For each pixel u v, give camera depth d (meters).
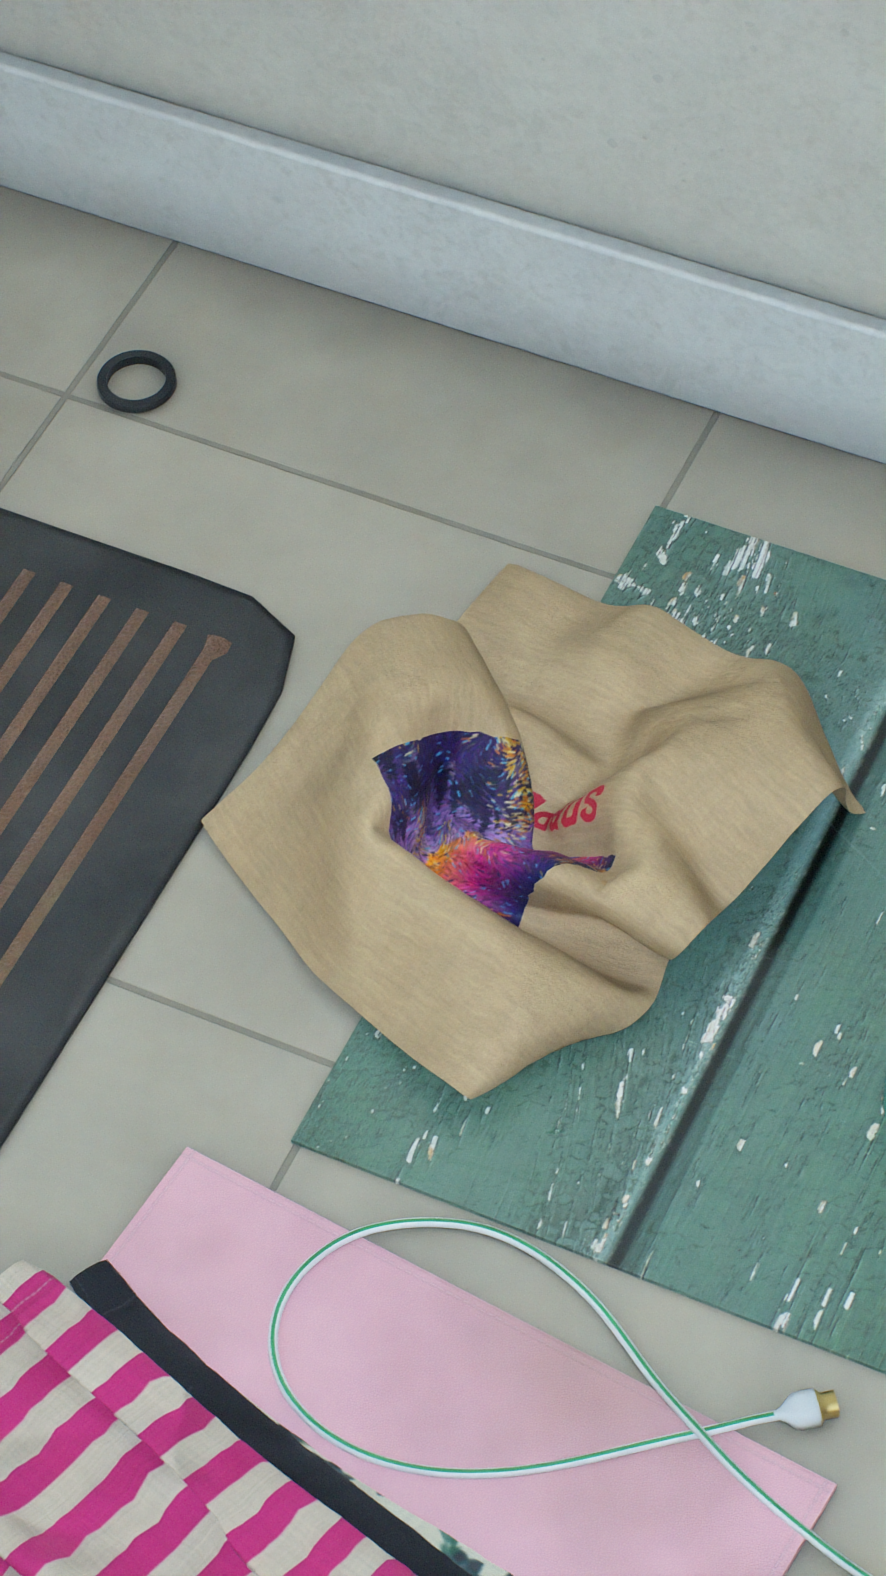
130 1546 1.458
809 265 1.758
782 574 1.779
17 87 1.897
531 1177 1.578
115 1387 1.492
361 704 1.648
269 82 1.829
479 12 1.729
